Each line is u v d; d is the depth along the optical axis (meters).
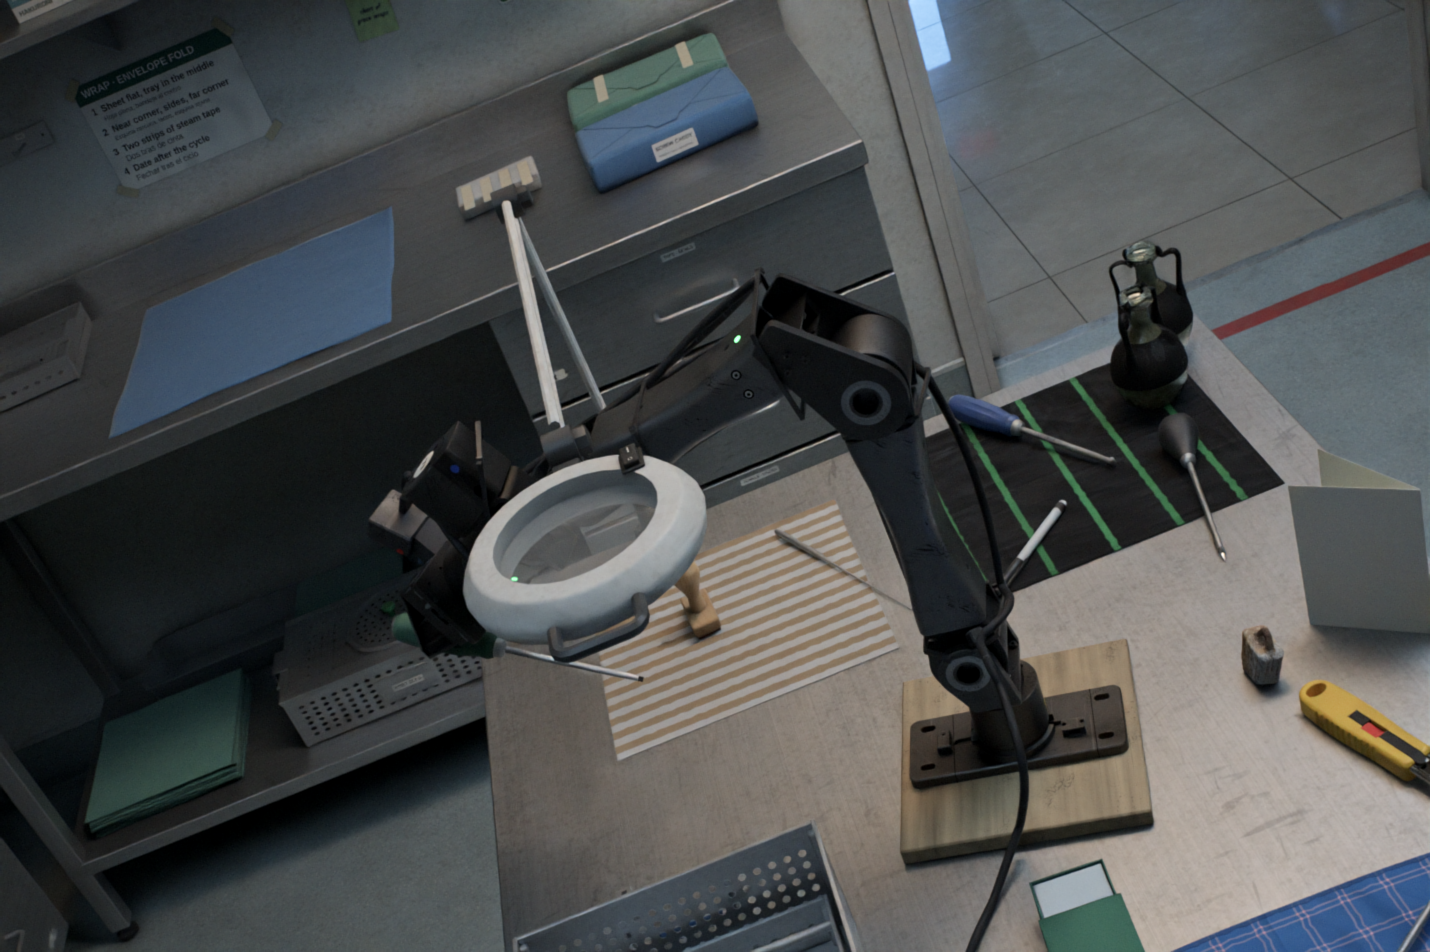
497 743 1.746
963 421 1.894
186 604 3.561
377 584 3.402
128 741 3.299
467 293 2.681
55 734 3.664
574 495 1.225
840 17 3.161
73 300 3.159
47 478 2.682
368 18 3.016
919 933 1.362
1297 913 1.254
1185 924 1.281
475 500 1.357
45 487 2.688
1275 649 1.422
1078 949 1.243
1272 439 1.702
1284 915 1.256
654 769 1.630
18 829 3.655
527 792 1.668
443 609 1.424
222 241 3.150
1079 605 1.605
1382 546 1.393
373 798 3.314
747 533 1.889
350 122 3.106
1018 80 4.936
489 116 3.116
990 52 5.169
